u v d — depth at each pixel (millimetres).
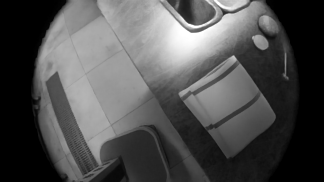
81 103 1102
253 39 235
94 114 1078
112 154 764
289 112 209
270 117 192
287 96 215
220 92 214
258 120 191
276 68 227
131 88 1110
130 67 1148
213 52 237
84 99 1108
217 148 204
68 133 1062
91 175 500
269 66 228
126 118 1062
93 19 1281
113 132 1043
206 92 216
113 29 256
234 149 198
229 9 251
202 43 242
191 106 214
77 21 1291
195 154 204
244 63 231
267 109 195
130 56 242
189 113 217
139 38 249
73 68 1174
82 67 1171
